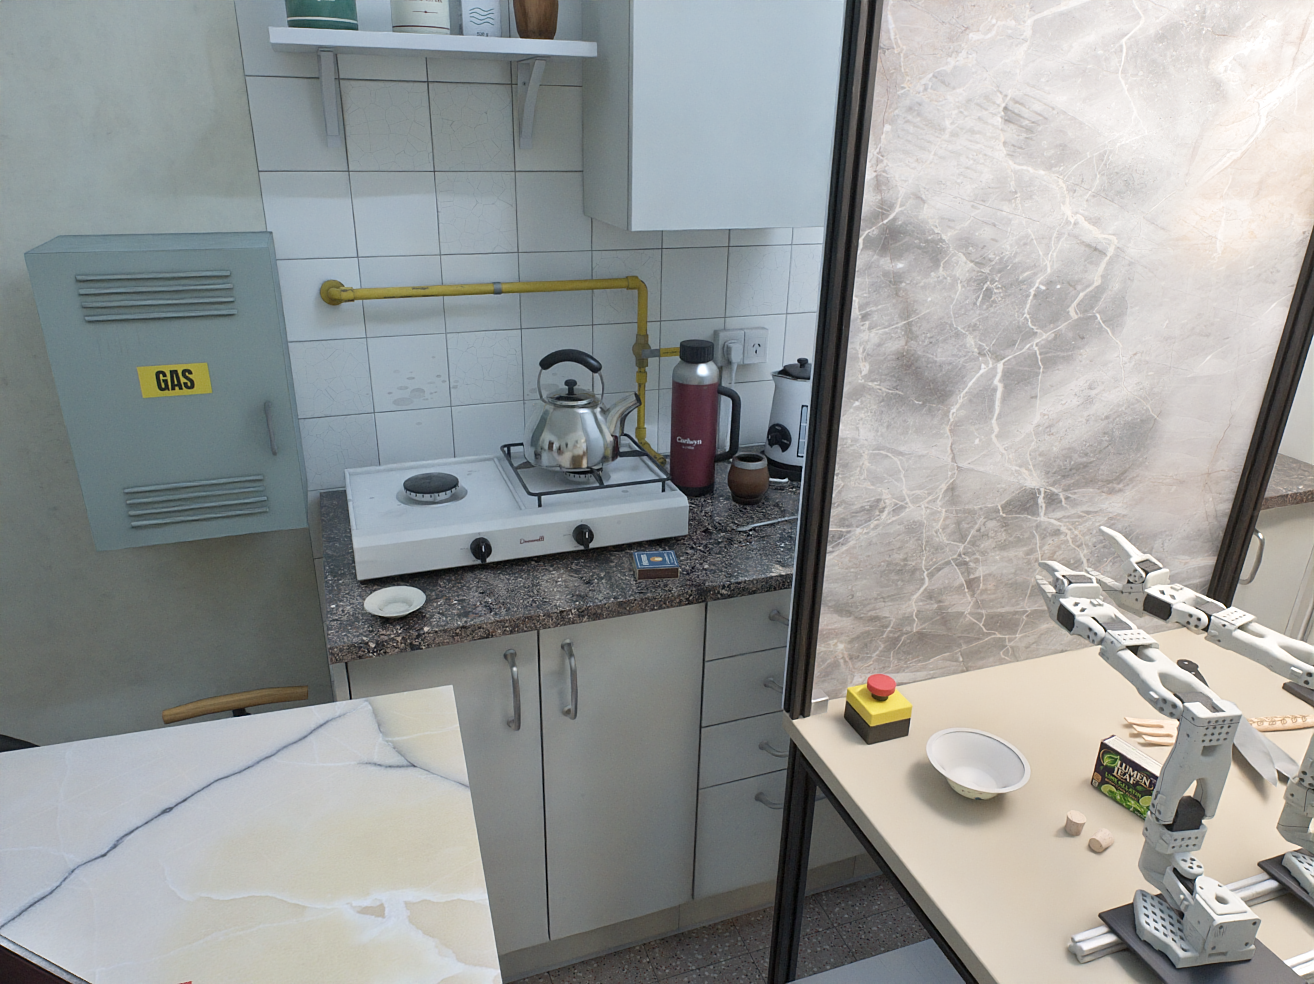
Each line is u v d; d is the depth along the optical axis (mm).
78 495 1653
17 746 1461
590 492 1611
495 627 1352
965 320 1199
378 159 1616
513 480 1657
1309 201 1321
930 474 1277
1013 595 1424
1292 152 1276
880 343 1169
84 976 802
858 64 991
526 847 1583
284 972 810
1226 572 1539
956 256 1158
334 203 1618
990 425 1280
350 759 1078
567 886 1650
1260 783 1218
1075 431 1338
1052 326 1251
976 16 1047
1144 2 1111
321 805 1006
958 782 1133
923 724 1325
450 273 1732
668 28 1415
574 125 1709
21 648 1718
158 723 1866
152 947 831
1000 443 1299
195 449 1479
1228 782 1219
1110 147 1173
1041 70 1100
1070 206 1187
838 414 1153
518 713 1418
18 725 1770
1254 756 1232
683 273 1893
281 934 847
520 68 1627
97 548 1484
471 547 1448
